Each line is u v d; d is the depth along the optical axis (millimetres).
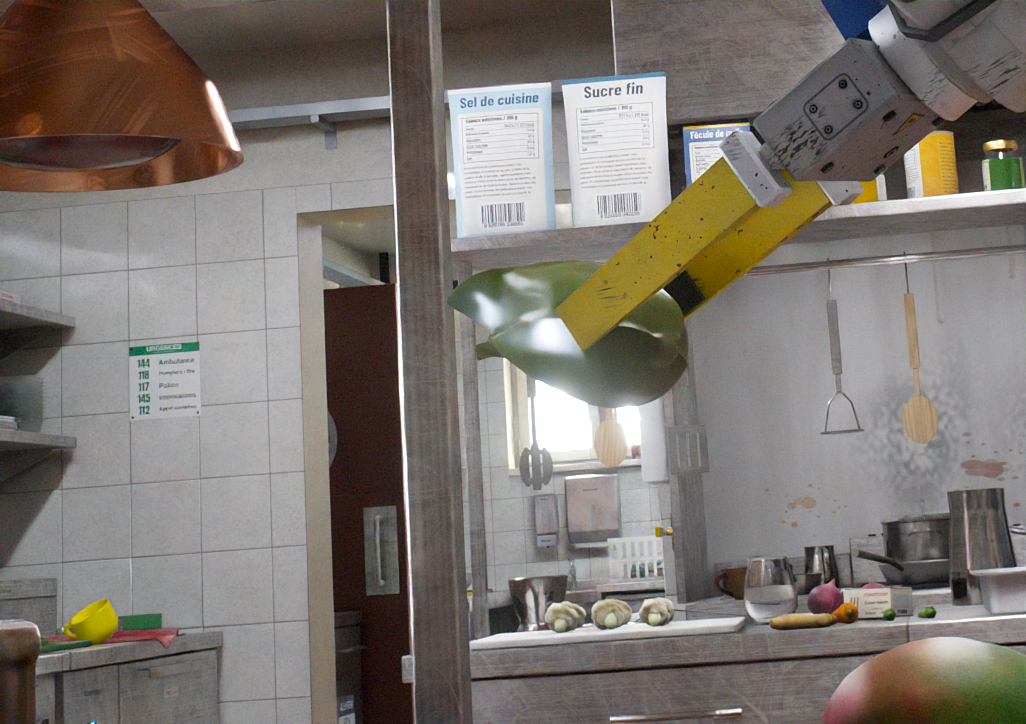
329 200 6510
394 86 1211
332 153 6542
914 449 6148
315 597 6326
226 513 6340
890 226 3982
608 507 10630
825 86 930
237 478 6358
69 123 1000
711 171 948
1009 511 6081
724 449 6210
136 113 1014
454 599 1146
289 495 6330
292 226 6505
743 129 4027
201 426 6405
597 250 4024
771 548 6135
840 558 6079
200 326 6471
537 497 10707
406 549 7931
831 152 928
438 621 1144
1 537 6402
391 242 10774
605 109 4059
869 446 6165
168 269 6521
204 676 6104
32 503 6414
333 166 6533
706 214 949
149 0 1247
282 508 6324
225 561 6309
